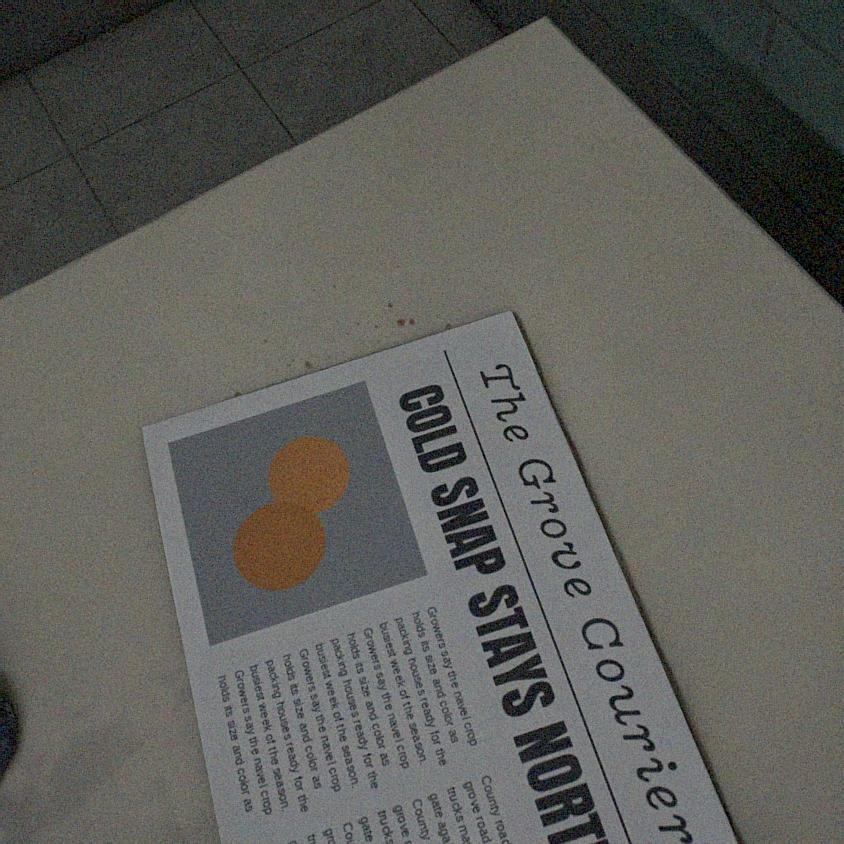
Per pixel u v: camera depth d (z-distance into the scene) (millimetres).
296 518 459
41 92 1672
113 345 521
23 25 1636
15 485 488
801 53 1028
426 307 512
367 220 541
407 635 428
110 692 436
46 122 1639
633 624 421
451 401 478
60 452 494
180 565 454
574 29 1413
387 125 571
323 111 1588
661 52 1252
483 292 512
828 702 404
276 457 474
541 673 415
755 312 491
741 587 429
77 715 433
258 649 432
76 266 547
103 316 530
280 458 474
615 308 500
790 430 460
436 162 555
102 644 447
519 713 409
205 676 429
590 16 1356
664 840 382
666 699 406
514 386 479
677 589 432
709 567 435
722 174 1272
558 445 462
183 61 1672
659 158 540
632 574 437
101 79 1672
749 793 392
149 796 415
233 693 425
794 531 438
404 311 512
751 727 403
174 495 470
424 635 428
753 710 406
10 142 1626
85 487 484
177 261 542
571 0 1378
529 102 568
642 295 502
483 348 490
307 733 414
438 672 420
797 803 389
